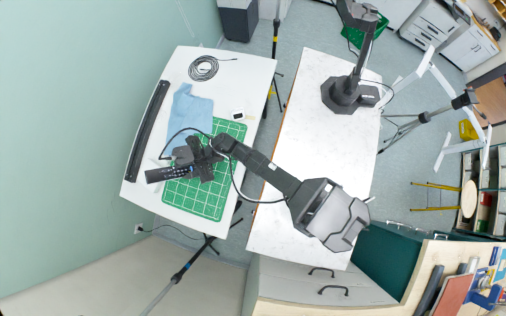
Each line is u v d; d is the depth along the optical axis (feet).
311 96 2.384
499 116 5.234
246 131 2.380
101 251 2.277
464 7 2.357
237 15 4.126
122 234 2.939
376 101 2.222
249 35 4.954
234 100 2.464
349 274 2.396
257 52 5.324
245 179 4.692
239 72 2.539
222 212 2.213
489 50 3.146
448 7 3.220
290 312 1.407
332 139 2.288
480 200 3.397
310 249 2.064
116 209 2.716
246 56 2.588
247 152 1.201
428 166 4.738
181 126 2.303
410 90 5.190
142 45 2.320
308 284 1.951
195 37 3.804
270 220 2.127
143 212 3.693
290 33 5.476
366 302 1.548
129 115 2.635
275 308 1.417
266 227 2.113
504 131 3.123
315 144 2.277
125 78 2.257
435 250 1.600
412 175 4.694
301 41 5.417
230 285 3.191
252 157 1.193
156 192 2.205
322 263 2.030
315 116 2.337
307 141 2.283
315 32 5.504
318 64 2.474
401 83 4.389
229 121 2.403
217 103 2.457
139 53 2.337
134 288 2.012
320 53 2.511
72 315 0.836
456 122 5.035
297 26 5.543
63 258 1.375
